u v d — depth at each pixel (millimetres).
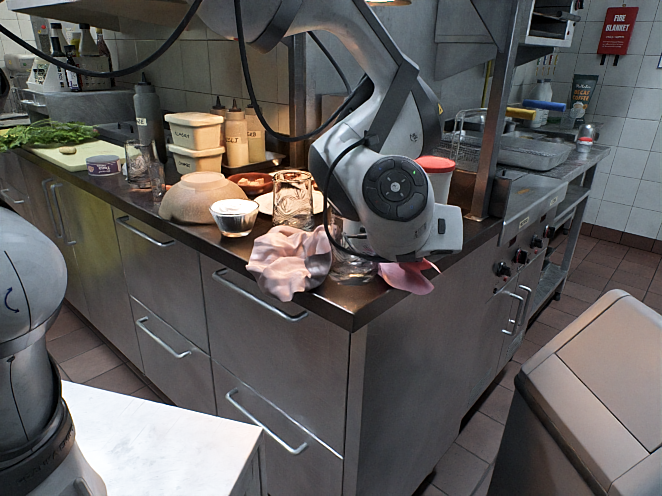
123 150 1612
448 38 1866
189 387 1374
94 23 2033
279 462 1113
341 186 505
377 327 769
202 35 1713
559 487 860
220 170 1390
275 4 396
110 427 608
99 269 1628
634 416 755
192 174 1106
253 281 939
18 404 381
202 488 527
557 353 935
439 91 2076
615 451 745
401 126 506
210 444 586
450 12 1827
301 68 1379
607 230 3326
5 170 2175
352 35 458
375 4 909
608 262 3006
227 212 921
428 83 1982
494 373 1645
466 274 1031
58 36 1991
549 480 891
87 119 2003
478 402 1772
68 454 449
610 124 3109
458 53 1890
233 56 1628
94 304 1813
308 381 912
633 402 769
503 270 1275
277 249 823
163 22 1679
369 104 523
